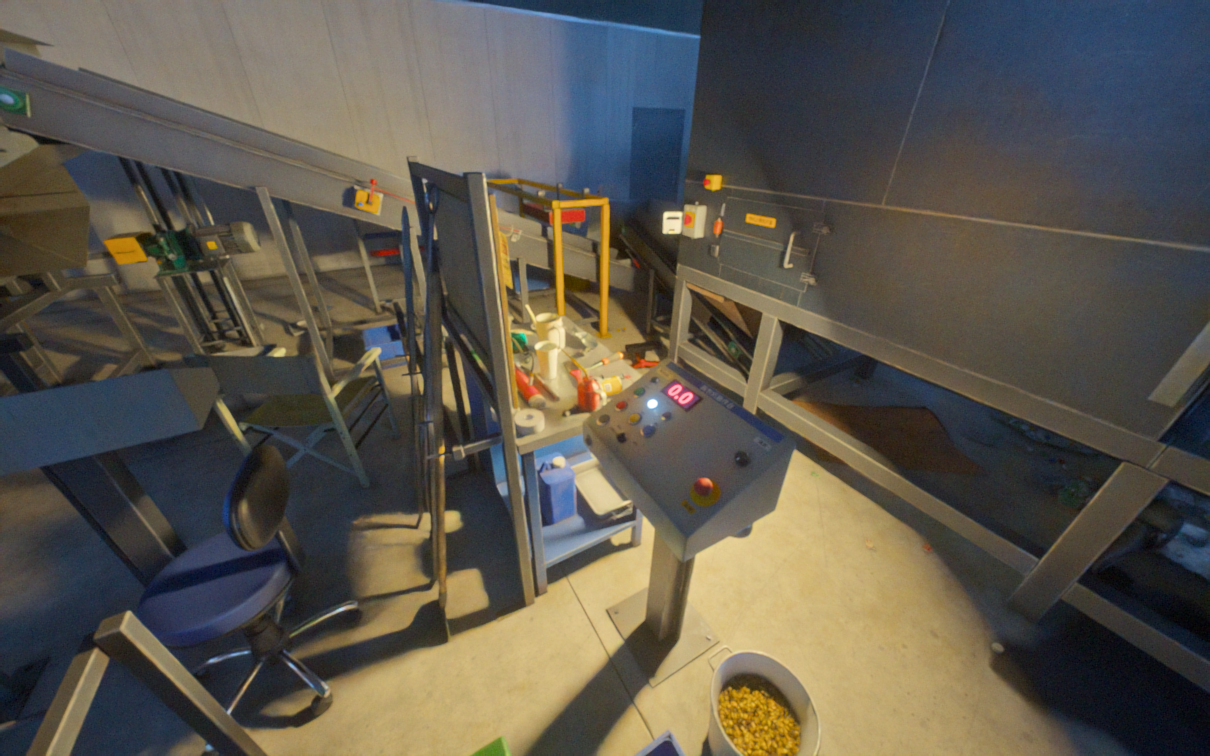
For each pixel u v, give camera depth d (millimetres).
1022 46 1319
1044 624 1664
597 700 1429
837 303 2050
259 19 4568
